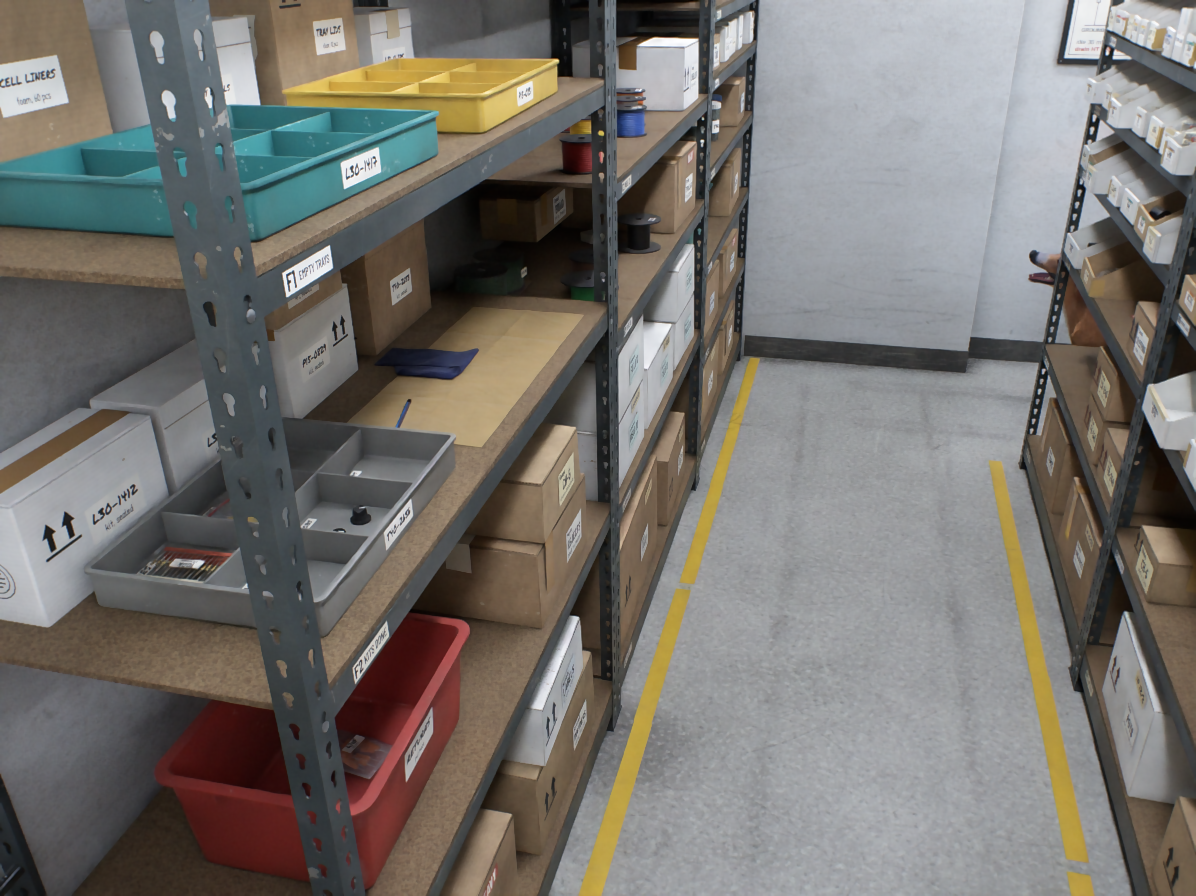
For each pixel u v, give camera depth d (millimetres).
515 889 1795
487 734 1570
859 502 3411
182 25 678
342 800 1035
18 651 1037
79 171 1008
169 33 679
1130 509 2352
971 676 2611
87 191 872
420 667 1587
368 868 1295
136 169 1000
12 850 1178
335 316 1605
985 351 4513
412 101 1303
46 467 1075
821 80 4008
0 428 1149
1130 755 2103
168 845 1385
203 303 770
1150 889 1886
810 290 4398
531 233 2367
